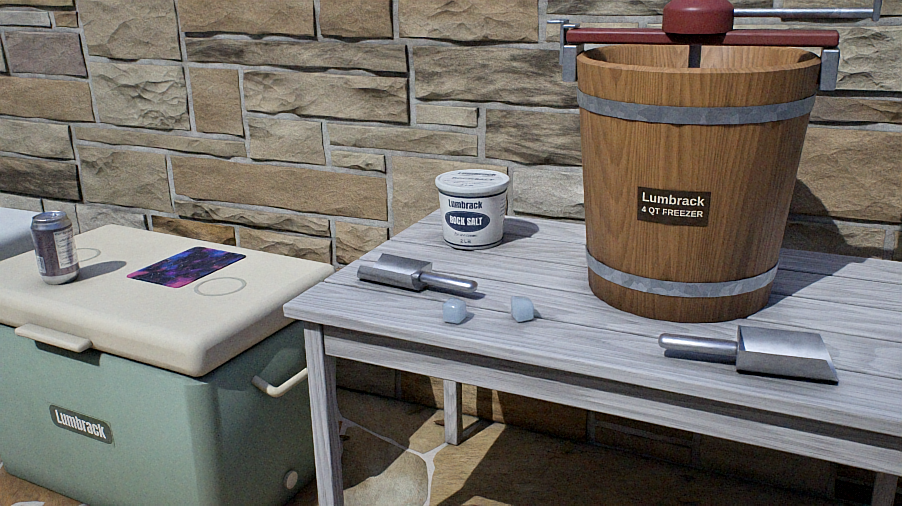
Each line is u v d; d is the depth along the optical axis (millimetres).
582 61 1079
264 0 1709
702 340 975
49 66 2037
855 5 1266
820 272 1258
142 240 1716
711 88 965
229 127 1861
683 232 1043
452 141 1633
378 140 1704
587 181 1135
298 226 1861
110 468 1479
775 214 1063
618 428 1681
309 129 1766
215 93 1848
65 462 1543
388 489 1589
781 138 1011
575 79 1144
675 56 1238
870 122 1316
